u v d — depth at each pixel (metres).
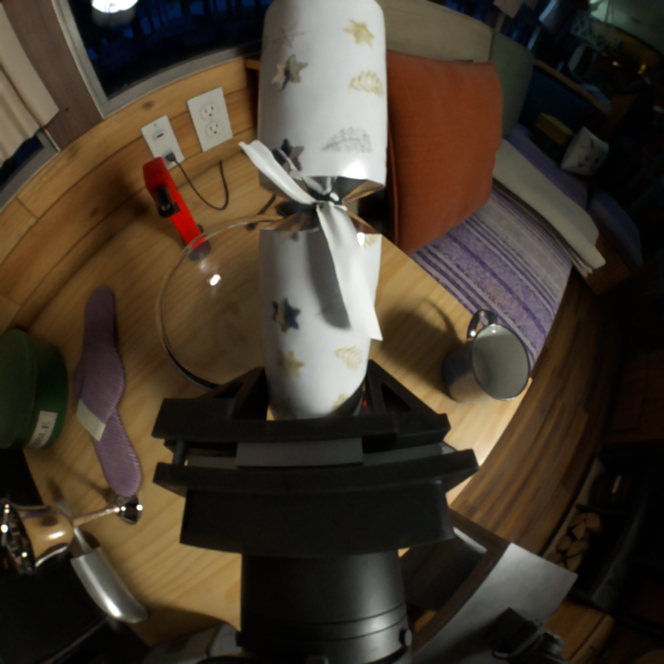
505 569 0.307
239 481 0.063
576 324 1.058
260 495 0.063
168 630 0.153
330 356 0.100
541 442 0.840
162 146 0.307
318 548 0.052
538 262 0.573
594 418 0.880
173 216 0.279
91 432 0.232
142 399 0.271
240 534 0.054
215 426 0.076
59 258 0.281
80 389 0.256
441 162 0.343
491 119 0.333
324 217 0.075
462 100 0.287
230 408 0.082
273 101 0.064
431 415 0.102
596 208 0.797
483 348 0.304
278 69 0.057
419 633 0.286
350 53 0.053
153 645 0.125
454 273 0.531
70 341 0.285
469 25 0.249
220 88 0.290
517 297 0.525
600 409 0.897
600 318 1.095
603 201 0.808
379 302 0.335
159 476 0.061
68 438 0.235
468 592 0.306
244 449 0.073
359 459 0.070
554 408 0.894
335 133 0.066
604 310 1.122
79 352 0.281
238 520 0.057
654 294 0.908
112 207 0.317
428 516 0.056
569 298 1.113
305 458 0.071
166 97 0.243
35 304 0.277
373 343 0.316
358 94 0.061
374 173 0.078
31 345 0.206
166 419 0.077
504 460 0.815
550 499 0.748
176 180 0.386
